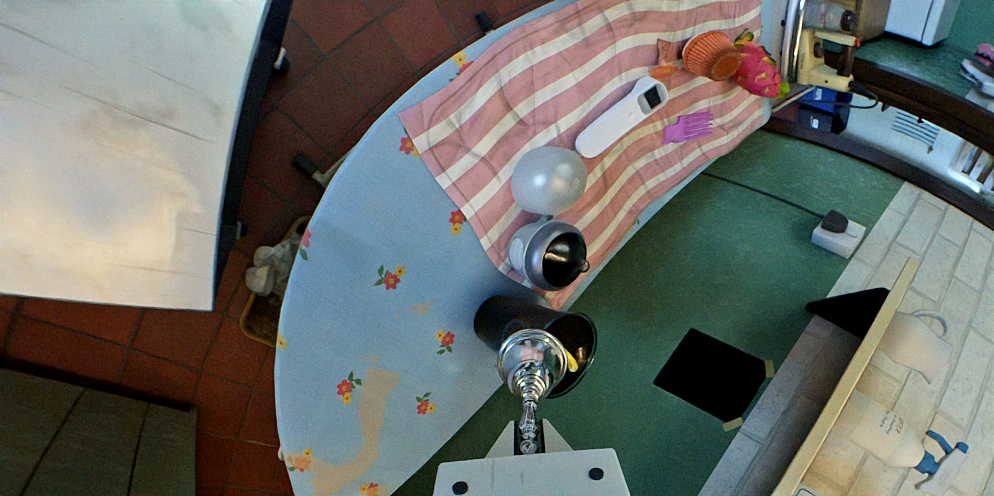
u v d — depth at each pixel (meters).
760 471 0.548
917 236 0.577
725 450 0.555
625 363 0.586
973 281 0.558
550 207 0.260
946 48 0.742
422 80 0.083
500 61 0.113
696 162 0.424
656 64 0.221
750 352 0.570
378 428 0.259
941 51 0.733
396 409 0.272
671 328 0.587
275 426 0.448
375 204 0.131
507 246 0.283
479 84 0.119
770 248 0.593
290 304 0.111
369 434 0.251
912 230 0.580
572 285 0.409
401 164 0.125
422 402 0.301
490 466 0.116
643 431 0.569
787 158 0.626
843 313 0.523
